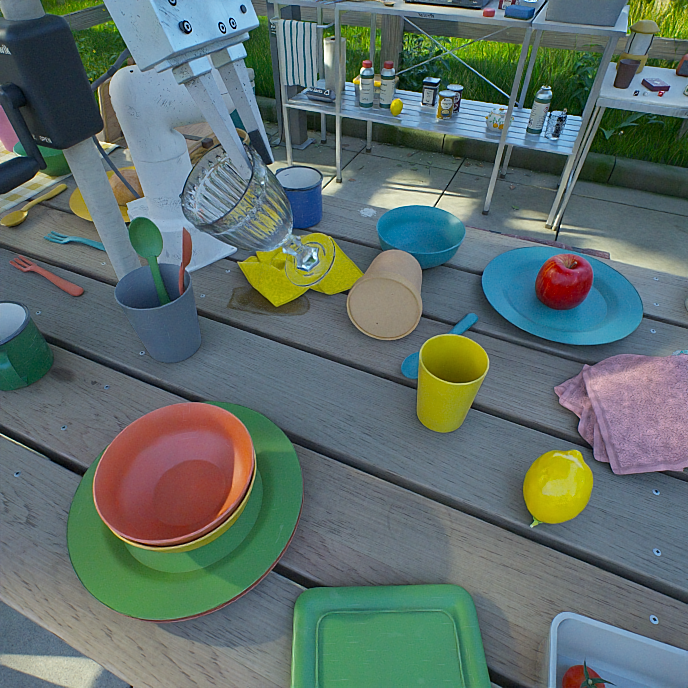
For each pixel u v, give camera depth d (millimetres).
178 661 396
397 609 414
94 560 431
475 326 681
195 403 482
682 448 489
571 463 447
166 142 652
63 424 563
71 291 725
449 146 2771
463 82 3408
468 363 537
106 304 715
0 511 488
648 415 515
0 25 453
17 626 1079
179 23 337
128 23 338
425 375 494
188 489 473
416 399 588
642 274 764
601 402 546
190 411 486
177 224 729
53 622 417
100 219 624
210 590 413
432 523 478
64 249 816
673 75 1931
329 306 711
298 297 724
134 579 421
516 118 2240
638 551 458
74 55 505
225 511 402
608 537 468
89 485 481
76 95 521
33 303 717
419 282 653
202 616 420
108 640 407
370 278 602
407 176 2603
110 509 421
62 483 510
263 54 3558
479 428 558
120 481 453
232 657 398
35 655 1039
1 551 460
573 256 682
